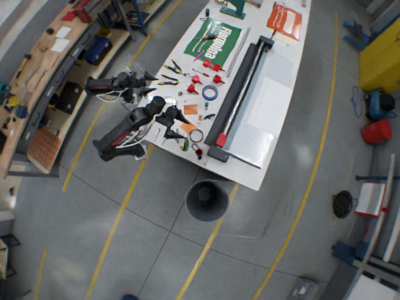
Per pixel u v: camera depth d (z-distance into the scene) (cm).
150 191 198.3
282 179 200.5
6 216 169.6
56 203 193.4
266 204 195.4
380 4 229.7
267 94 121.0
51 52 134.0
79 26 139.2
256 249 185.6
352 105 219.6
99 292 171.6
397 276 78.3
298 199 195.9
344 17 260.3
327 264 177.9
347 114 216.6
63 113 197.3
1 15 81.4
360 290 107.1
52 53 133.6
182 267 181.9
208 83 124.6
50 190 196.4
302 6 143.3
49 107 199.3
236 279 178.5
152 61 229.0
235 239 188.3
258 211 194.0
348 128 212.6
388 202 133.5
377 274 97.1
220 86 124.2
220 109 120.6
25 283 164.4
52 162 185.5
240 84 124.1
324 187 198.0
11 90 127.4
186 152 115.7
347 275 150.7
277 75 124.2
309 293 163.4
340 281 155.0
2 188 194.1
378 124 178.1
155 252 185.1
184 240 188.2
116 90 99.8
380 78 182.1
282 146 207.7
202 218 142.0
